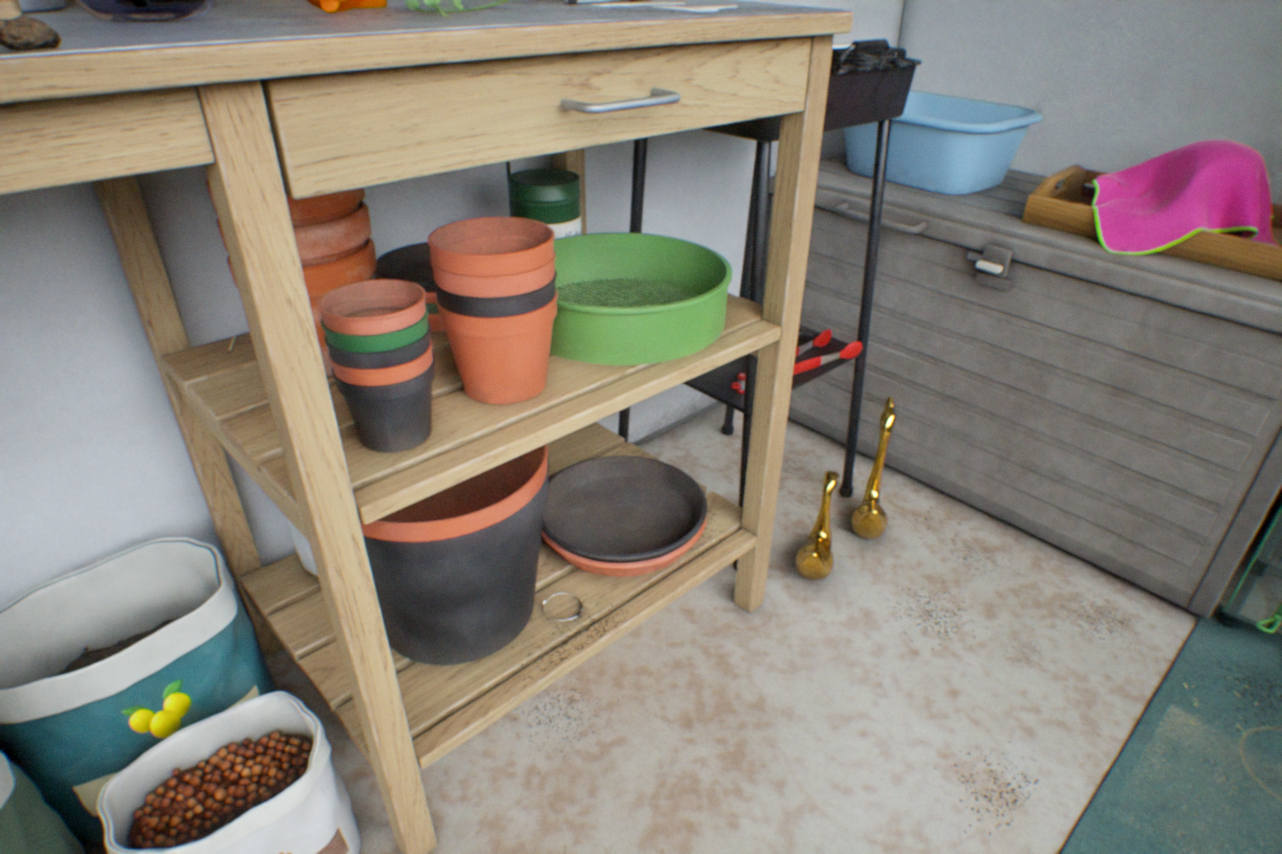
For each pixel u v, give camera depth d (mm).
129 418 947
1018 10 1549
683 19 655
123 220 807
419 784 845
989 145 1360
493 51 547
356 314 710
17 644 877
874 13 1646
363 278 805
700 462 1619
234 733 854
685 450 1657
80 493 941
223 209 501
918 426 1508
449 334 772
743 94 768
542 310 755
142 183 859
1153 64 1418
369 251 810
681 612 1252
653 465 1240
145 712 850
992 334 1331
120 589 953
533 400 811
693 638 1205
